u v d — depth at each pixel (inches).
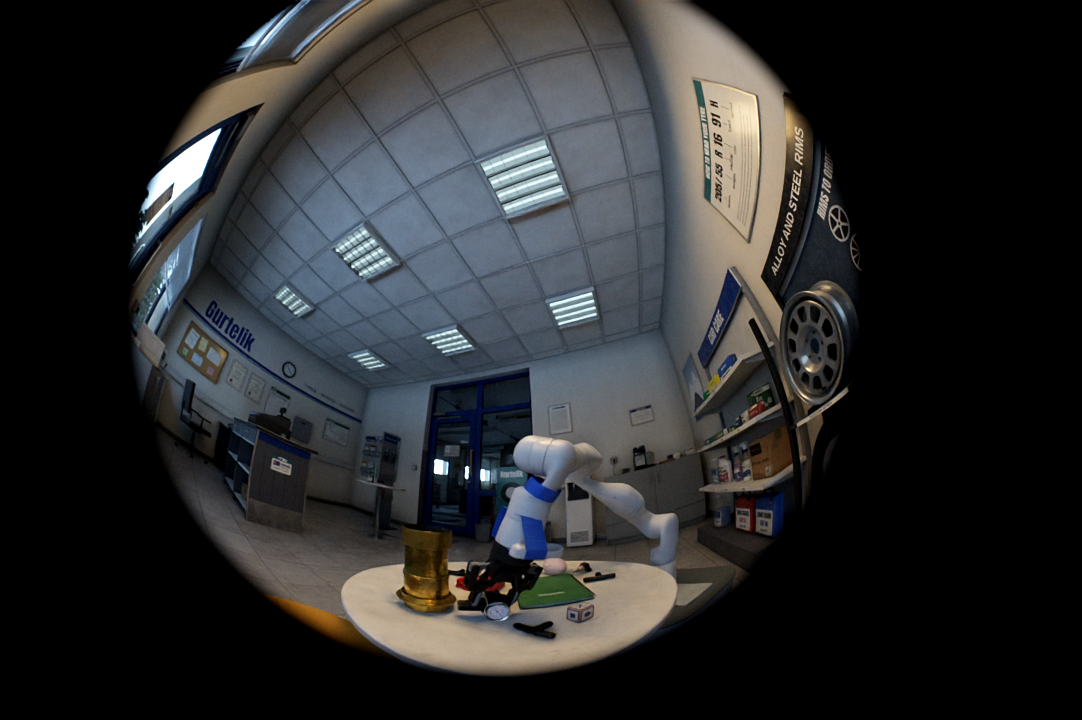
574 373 150.07
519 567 11.04
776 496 15.52
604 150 67.27
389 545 70.88
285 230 87.01
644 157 66.72
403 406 189.26
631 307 125.98
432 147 68.60
